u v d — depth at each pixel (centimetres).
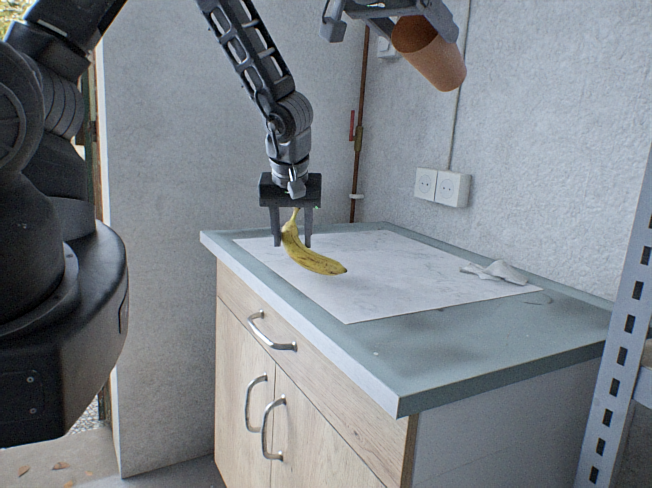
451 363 63.4
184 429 159.5
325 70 153.0
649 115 85.0
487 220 118.3
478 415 66.2
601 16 91.2
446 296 88.2
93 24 63.9
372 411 66.5
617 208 90.8
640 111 86.3
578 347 71.0
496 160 114.8
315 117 155.3
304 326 74.6
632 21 86.5
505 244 114.0
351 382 70.9
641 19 85.2
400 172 146.7
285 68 75.8
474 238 122.4
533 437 74.7
